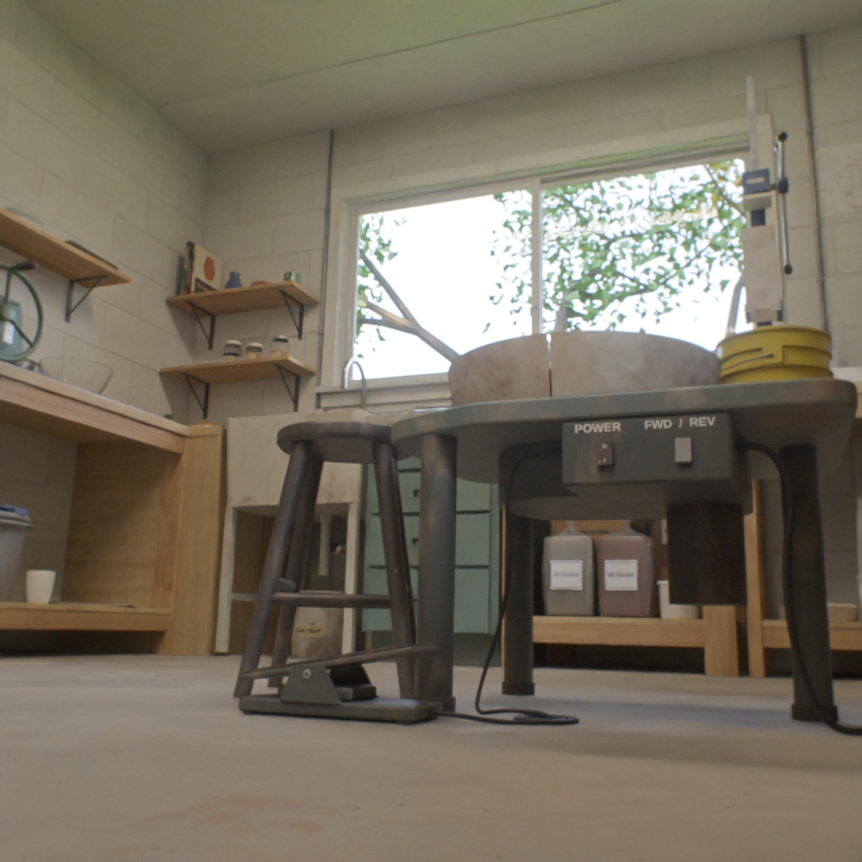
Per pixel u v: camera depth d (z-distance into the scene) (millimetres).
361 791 640
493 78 3853
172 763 746
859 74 3414
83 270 3467
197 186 4414
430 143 4058
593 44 3615
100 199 3764
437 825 536
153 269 4063
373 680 1964
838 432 1243
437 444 1311
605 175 3800
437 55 3708
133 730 964
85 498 3490
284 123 4238
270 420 3276
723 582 1307
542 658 3316
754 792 674
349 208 4201
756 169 2996
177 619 3247
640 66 3748
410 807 587
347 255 4150
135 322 3927
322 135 4292
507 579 1267
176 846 470
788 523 1126
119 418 3048
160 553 3306
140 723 1032
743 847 499
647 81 3730
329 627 3279
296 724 1060
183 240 4284
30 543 3312
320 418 3200
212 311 4241
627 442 1174
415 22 3509
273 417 3273
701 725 1162
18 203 3350
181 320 4234
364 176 4153
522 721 1112
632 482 1162
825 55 3477
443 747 887
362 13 3464
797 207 3394
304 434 1531
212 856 452
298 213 4247
